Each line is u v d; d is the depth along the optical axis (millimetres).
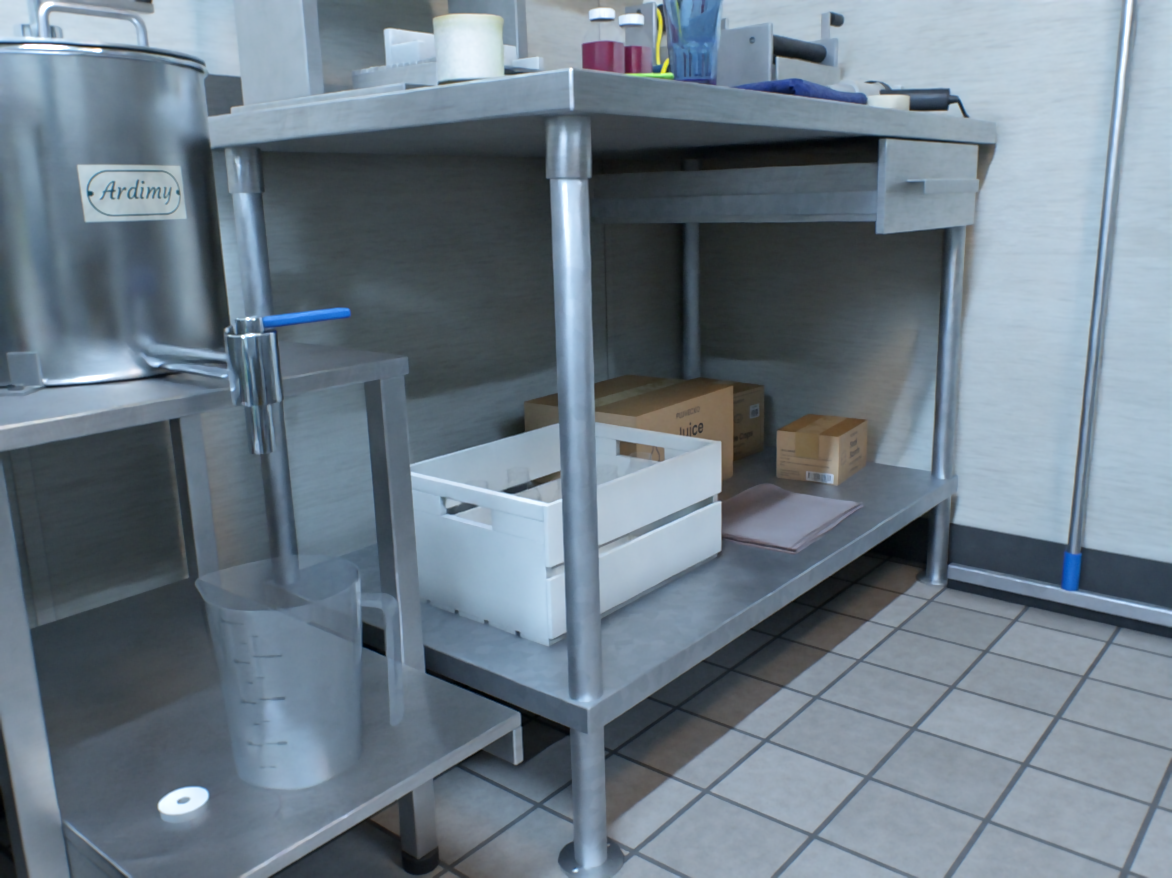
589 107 951
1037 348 1888
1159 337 1753
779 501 1821
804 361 2208
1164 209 1711
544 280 2001
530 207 1944
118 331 925
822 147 1806
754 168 1657
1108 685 1577
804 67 1735
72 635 1207
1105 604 1787
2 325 899
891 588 1985
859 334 2113
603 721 1135
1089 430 1770
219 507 1501
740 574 1491
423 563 1398
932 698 1551
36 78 858
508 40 1505
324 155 1569
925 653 1702
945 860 1175
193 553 1382
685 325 2279
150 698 1046
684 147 1672
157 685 1074
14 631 786
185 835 815
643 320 2277
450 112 1035
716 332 2341
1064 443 1890
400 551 1089
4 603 778
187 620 1242
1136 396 1795
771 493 1855
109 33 1295
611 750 1429
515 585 1284
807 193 1598
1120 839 1204
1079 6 1735
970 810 1268
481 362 1892
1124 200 1747
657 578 1428
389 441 1058
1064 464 1897
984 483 2002
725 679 1630
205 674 1096
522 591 1277
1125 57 1659
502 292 1913
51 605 1325
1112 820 1241
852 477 1984
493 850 1215
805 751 1413
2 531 770
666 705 1551
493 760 1411
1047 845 1197
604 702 1132
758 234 2221
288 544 1488
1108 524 1867
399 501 1079
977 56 1857
